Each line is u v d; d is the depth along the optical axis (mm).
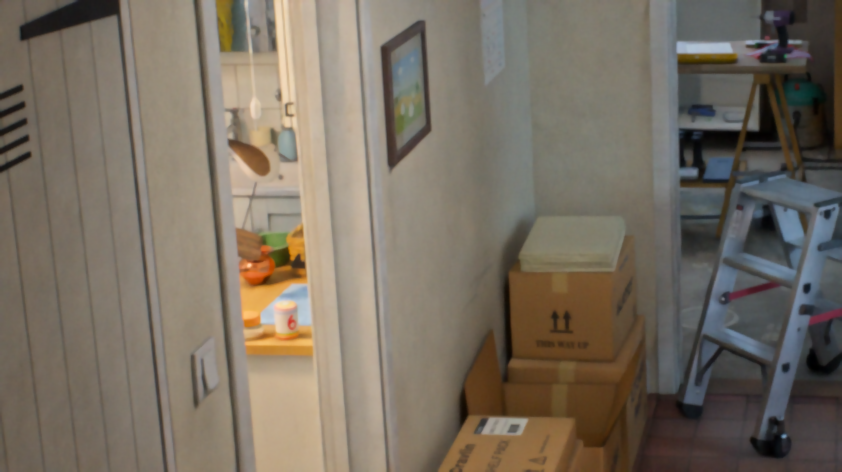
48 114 2285
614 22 5617
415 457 4226
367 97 3745
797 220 5816
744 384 5986
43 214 2273
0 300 2159
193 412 2787
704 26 9611
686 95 9727
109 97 2474
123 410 2529
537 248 5207
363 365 3903
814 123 9287
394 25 4004
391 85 3908
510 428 4446
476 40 4887
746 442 5500
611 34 5629
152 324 2626
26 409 2229
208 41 2805
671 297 5822
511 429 4440
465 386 4647
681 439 5537
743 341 5556
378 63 3870
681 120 9358
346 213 3813
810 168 8903
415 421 4223
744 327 6564
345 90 3739
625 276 5377
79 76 2377
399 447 4074
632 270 5502
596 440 5149
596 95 5688
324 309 3869
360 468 3971
